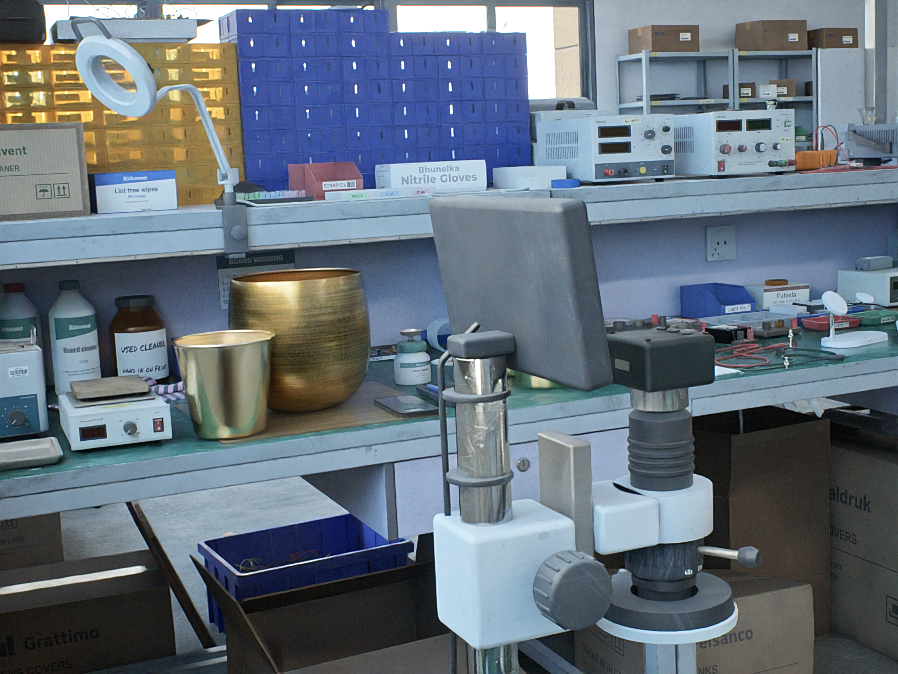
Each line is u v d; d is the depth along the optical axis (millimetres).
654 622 776
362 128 2809
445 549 758
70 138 2260
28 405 2004
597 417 2149
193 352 1899
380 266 2779
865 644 3027
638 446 789
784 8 10120
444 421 757
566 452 756
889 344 2538
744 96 9594
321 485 2328
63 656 2713
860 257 3329
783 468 2973
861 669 2902
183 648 3217
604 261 3011
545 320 696
